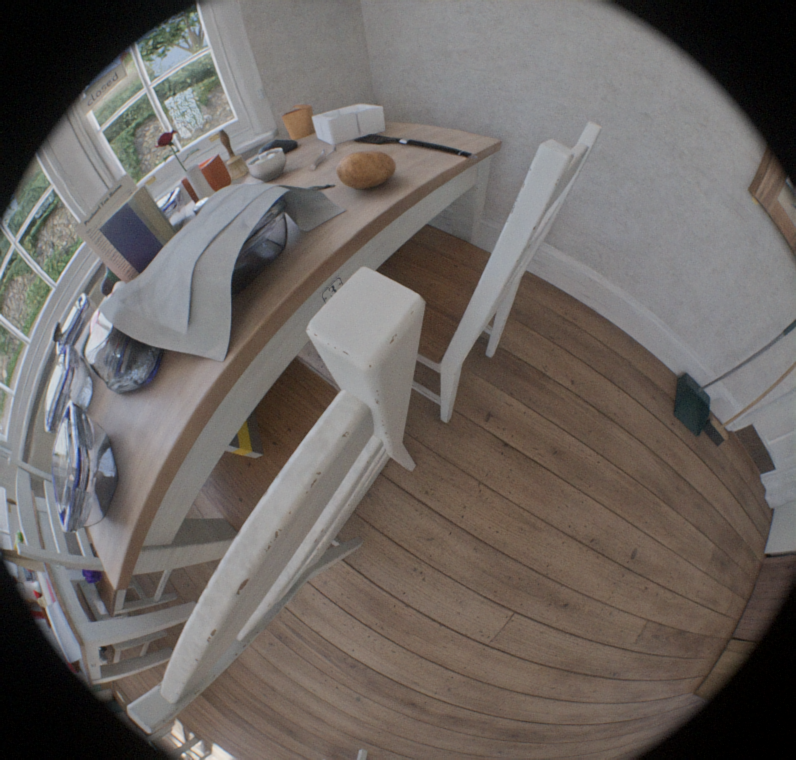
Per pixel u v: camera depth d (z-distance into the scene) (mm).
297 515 92
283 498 89
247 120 496
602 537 744
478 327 380
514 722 421
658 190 455
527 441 916
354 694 563
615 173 537
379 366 69
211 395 242
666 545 660
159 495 212
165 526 255
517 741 340
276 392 554
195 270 195
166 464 212
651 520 724
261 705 481
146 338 212
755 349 427
